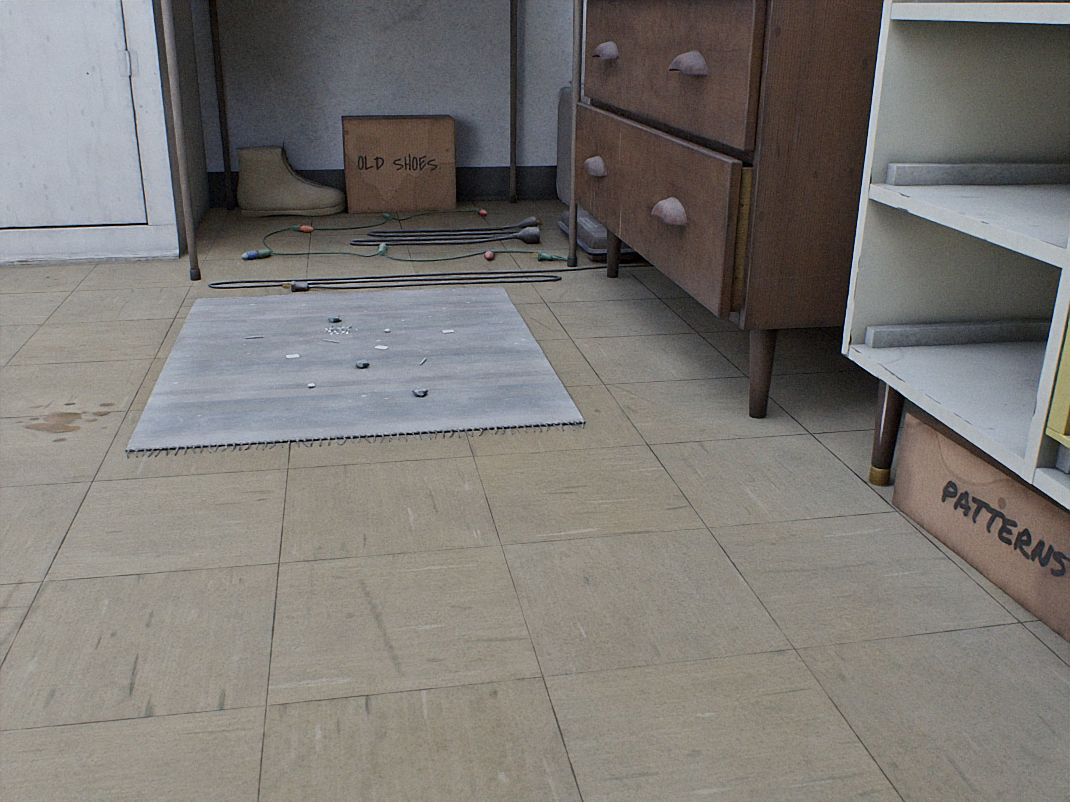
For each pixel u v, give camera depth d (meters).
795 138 1.226
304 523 1.096
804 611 0.946
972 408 0.987
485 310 1.863
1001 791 0.724
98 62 2.077
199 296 1.951
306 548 1.045
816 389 1.507
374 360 1.591
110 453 1.260
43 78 2.068
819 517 1.124
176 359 1.585
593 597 0.965
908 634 0.911
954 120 1.096
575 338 1.727
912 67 1.065
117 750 0.754
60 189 2.153
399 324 1.774
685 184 1.401
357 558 1.028
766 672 0.857
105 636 0.892
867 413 1.419
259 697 0.817
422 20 2.745
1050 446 0.852
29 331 1.730
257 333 1.716
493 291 1.989
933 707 0.814
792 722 0.796
